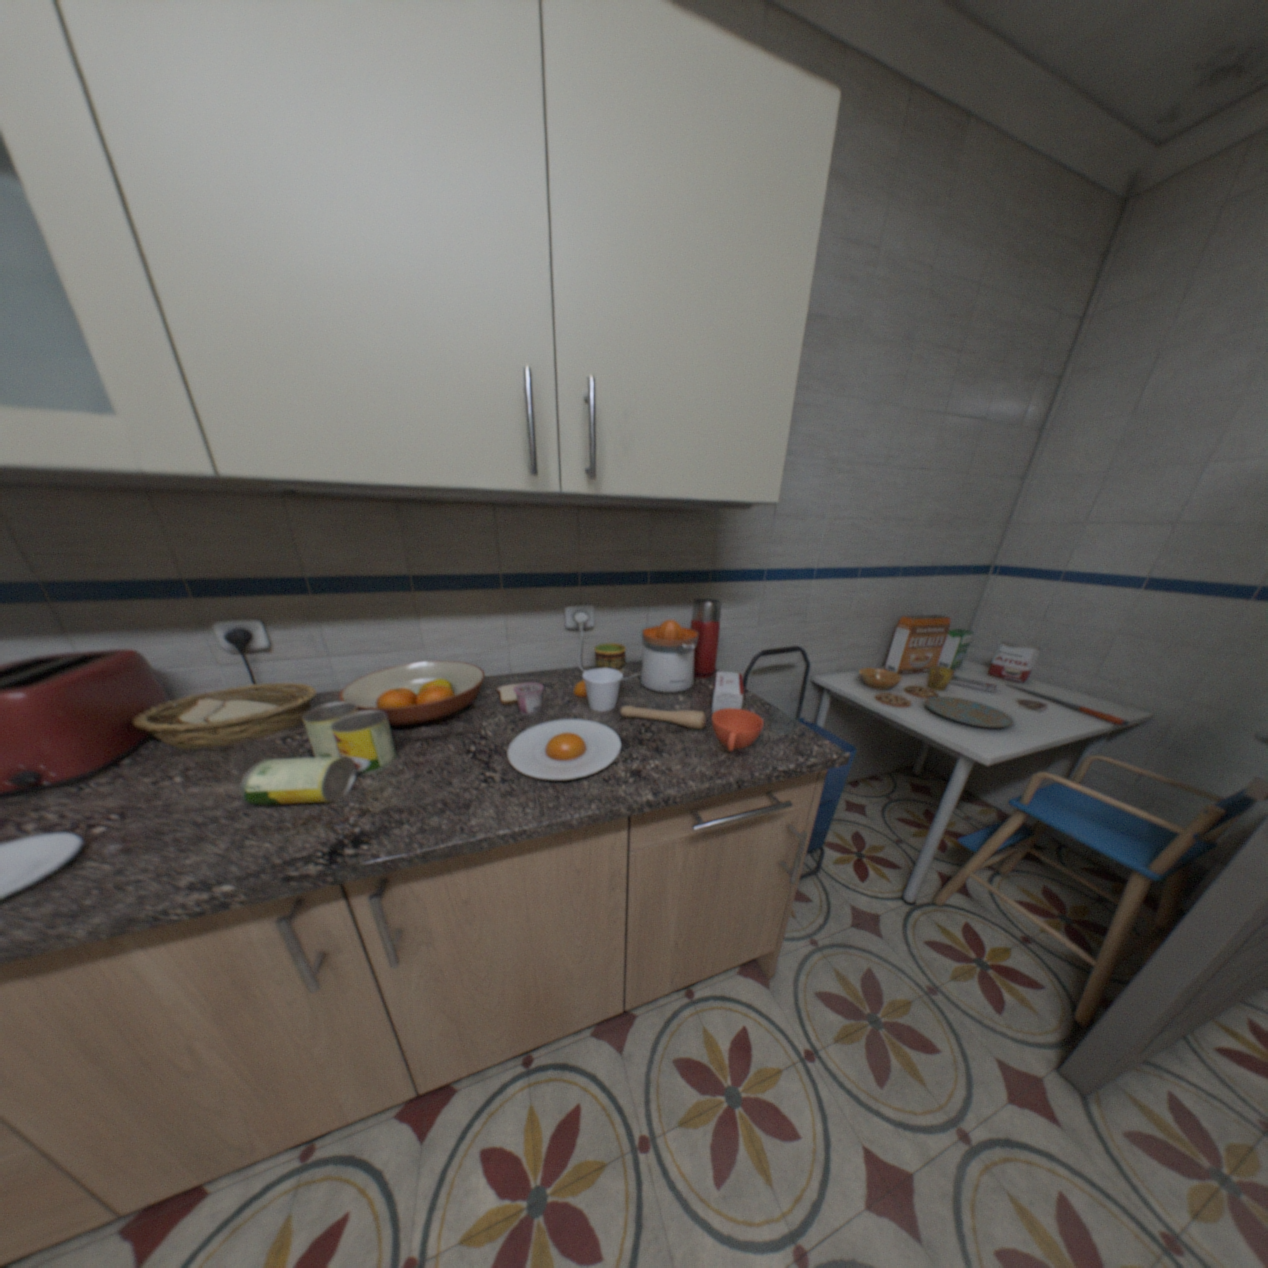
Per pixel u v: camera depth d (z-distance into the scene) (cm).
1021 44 88.2
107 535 73.2
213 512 77.0
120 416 46.9
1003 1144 76.0
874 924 118.2
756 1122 78.1
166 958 47.0
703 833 72.4
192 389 47.8
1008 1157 74.4
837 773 120.8
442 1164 72.2
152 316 44.7
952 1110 80.3
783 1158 73.7
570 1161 72.8
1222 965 69.7
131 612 78.2
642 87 51.5
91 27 37.3
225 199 43.5
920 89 91.6
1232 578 110.0
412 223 49.0
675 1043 89.9
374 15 42.4
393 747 67.5
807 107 58.3
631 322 60.6
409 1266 62.2
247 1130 61.1
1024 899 127.3
